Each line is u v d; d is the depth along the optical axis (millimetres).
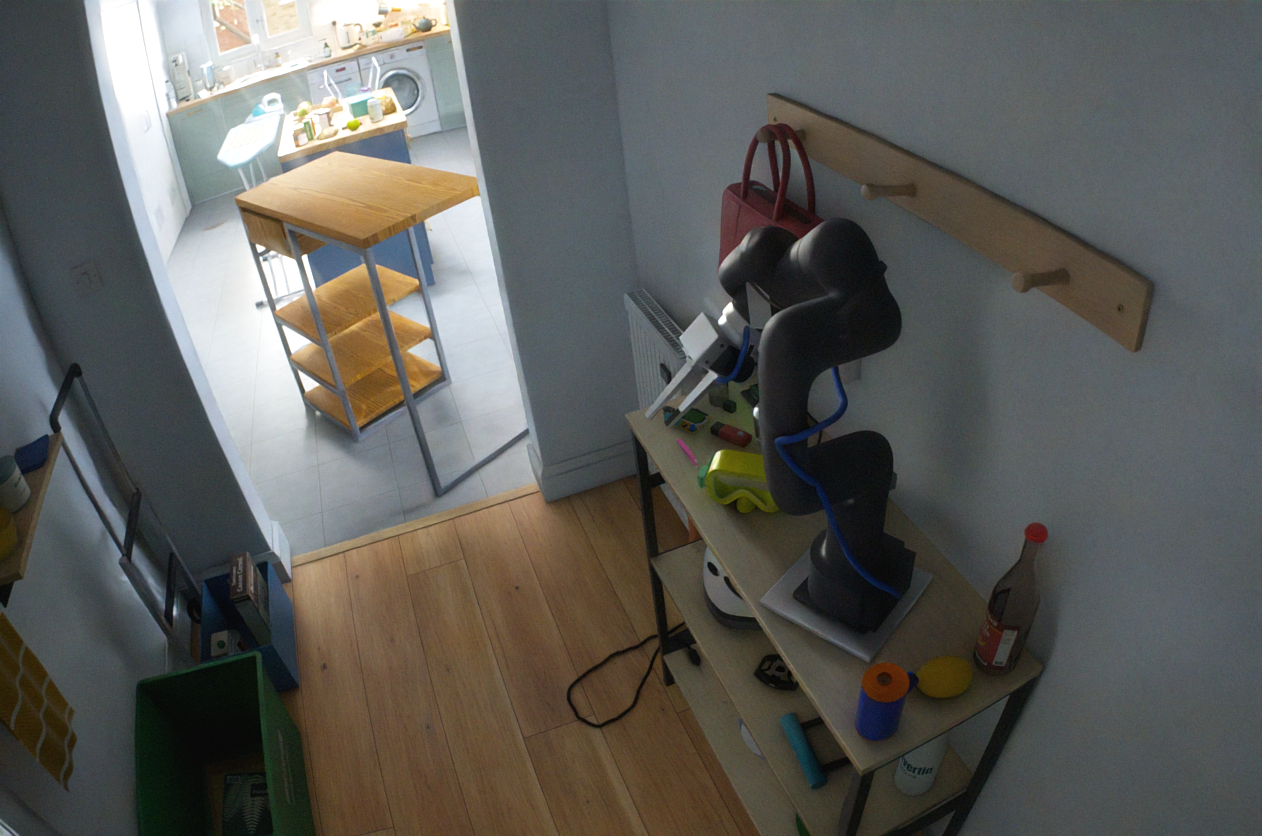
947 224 994
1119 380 792
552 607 2362
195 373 2122
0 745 987
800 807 1263
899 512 1303
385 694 2130
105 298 1857
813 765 1298
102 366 1941
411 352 3687
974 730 1266
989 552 1125
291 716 2068
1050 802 1056
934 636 1086
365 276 3295
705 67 1571
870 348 905
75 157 1636
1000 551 1097
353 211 2481
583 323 2471
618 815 1781
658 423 1574
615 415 2691
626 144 2189
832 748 1354
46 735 1072
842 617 1114
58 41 1455
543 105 2082
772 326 889
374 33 6339
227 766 1891
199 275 4886
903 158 1039
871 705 921
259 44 6202
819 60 1180
